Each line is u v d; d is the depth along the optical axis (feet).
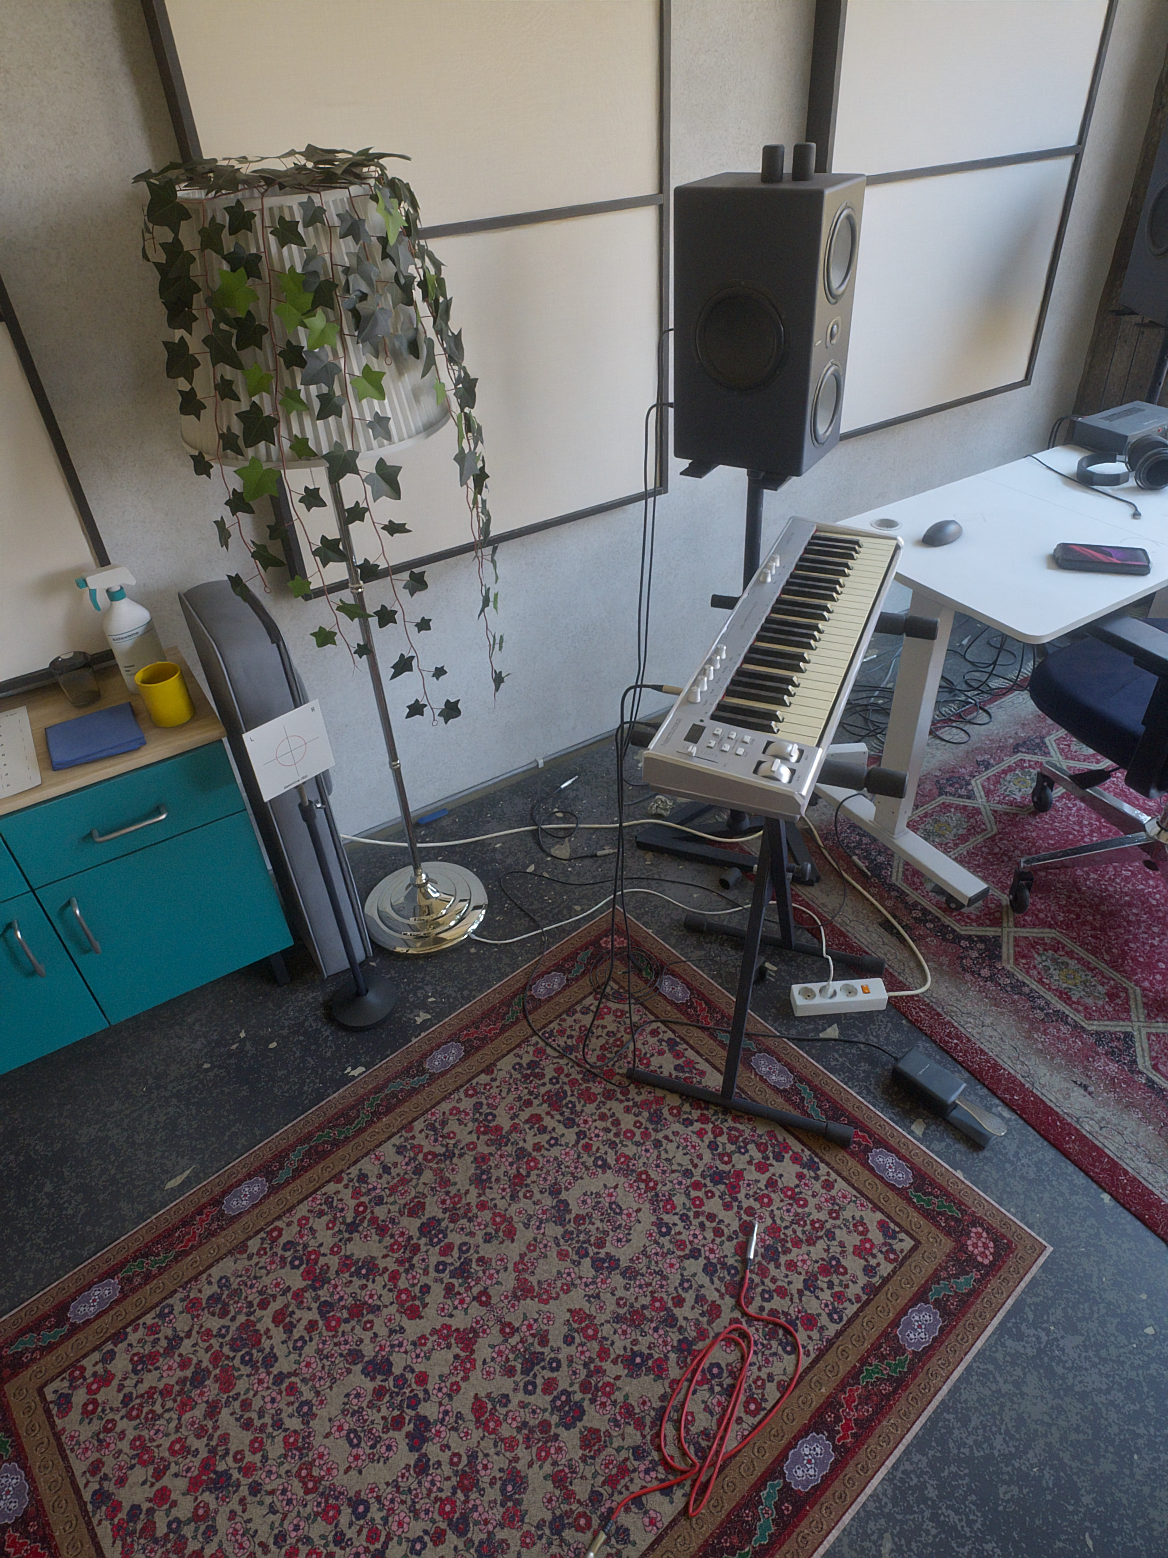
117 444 5.904
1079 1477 4.694
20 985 5.924
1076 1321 5.251
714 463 6.299
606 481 7.739
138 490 6.103
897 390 8.985
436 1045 6.842
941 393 9.341
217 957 6.645
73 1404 5.121
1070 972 7.112
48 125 4.968
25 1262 5.751
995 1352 5.149
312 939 6.982
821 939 7.467
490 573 7.863
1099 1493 4.640
